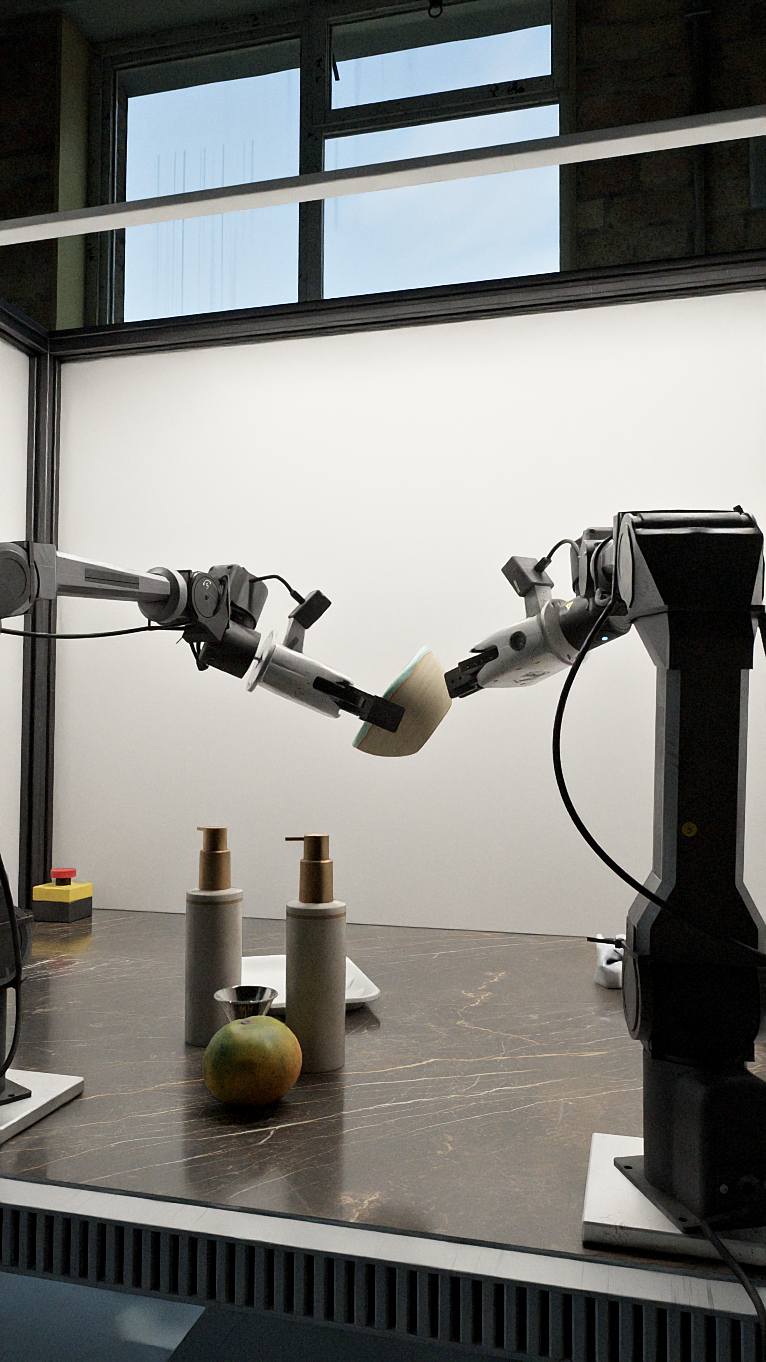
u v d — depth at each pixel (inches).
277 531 63.18
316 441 62.73
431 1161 26.95
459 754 59.49
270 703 62.82
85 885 62.28
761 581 24.19
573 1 82.97
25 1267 24.51
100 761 65.84
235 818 63.13
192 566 64.65
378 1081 33.15
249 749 63.07
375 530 61.46
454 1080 33.28
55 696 66.94
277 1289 22.77
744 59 79.50
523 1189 25.31
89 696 66.26
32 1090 30.76
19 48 96.77
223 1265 23.14
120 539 66.13
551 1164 26.80
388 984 46.05
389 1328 22.13
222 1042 30.62
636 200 81.08
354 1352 41.26
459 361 60.48
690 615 23.41
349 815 61.14
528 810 58.26
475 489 59.89
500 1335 21.52
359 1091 32.21
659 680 24.30
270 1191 25.13
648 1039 24.28
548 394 58.96
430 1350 41.42
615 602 26.69
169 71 104.46
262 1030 30.88
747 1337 20.11
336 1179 25.83
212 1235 23.20
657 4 81.39
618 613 37.33
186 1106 30.83
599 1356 20.85
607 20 82.51
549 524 58.63
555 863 57.73
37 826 65.11
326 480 62.44
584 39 82.81
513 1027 39.37
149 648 65.23
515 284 58.16
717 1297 20.69
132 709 65.37
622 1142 27.06
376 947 54.05
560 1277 21.42
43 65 96.11
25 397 66.40
